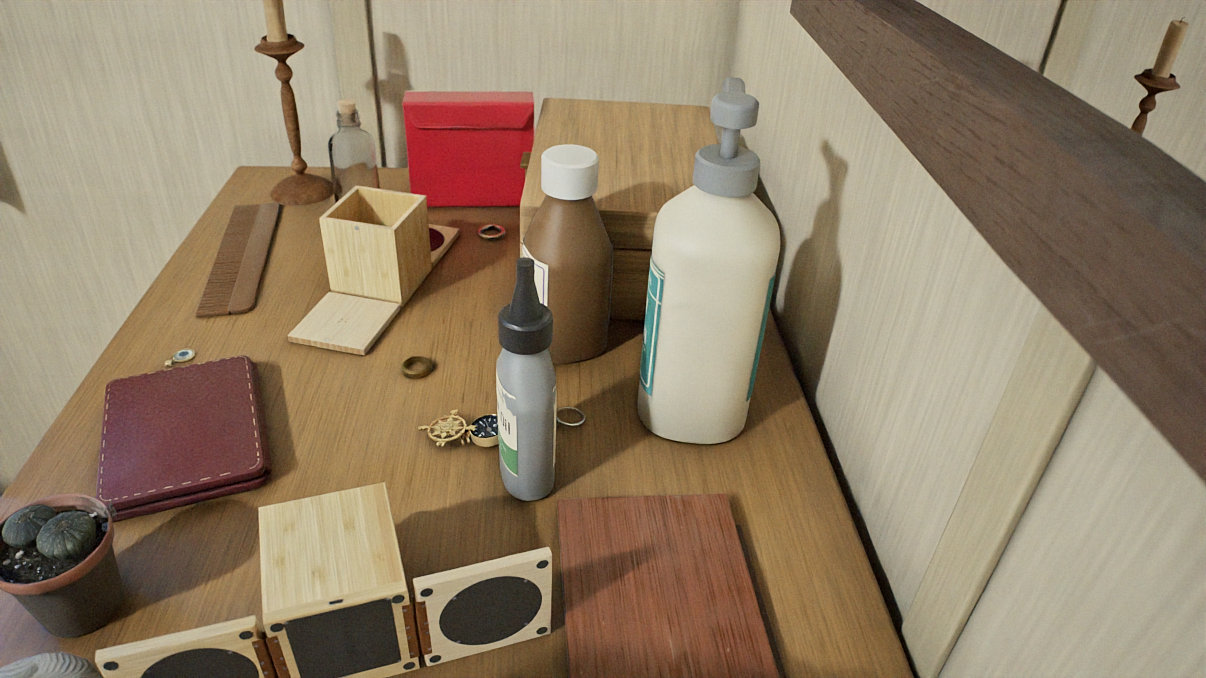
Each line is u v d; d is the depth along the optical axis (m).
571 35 0.787
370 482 0.464
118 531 0.425
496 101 0.689
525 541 0.435
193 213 0.872
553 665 0.376
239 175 0.781
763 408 0.534
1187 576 0.228
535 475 0.446
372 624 0.342
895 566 0.428
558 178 0.495
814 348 0.562
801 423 0.524
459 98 0.692
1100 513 0.268
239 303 0.597
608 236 0.569
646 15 0.779
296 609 0.326
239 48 0.775
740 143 0.775
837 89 0.518
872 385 0.462
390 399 0.524
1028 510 0.309
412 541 0.431
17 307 0.927
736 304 0.442
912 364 0.412
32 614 0.359
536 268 0.523
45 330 0.948
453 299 0.622
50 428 0.485
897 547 0.426
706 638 0.381
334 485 0.461
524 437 0.429
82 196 0.853
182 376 0.509
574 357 0.560
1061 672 0.286
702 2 0.775
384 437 0.495
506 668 0.373
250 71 0.788
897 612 0.424
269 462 0.461
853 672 0.379
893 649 0.390
